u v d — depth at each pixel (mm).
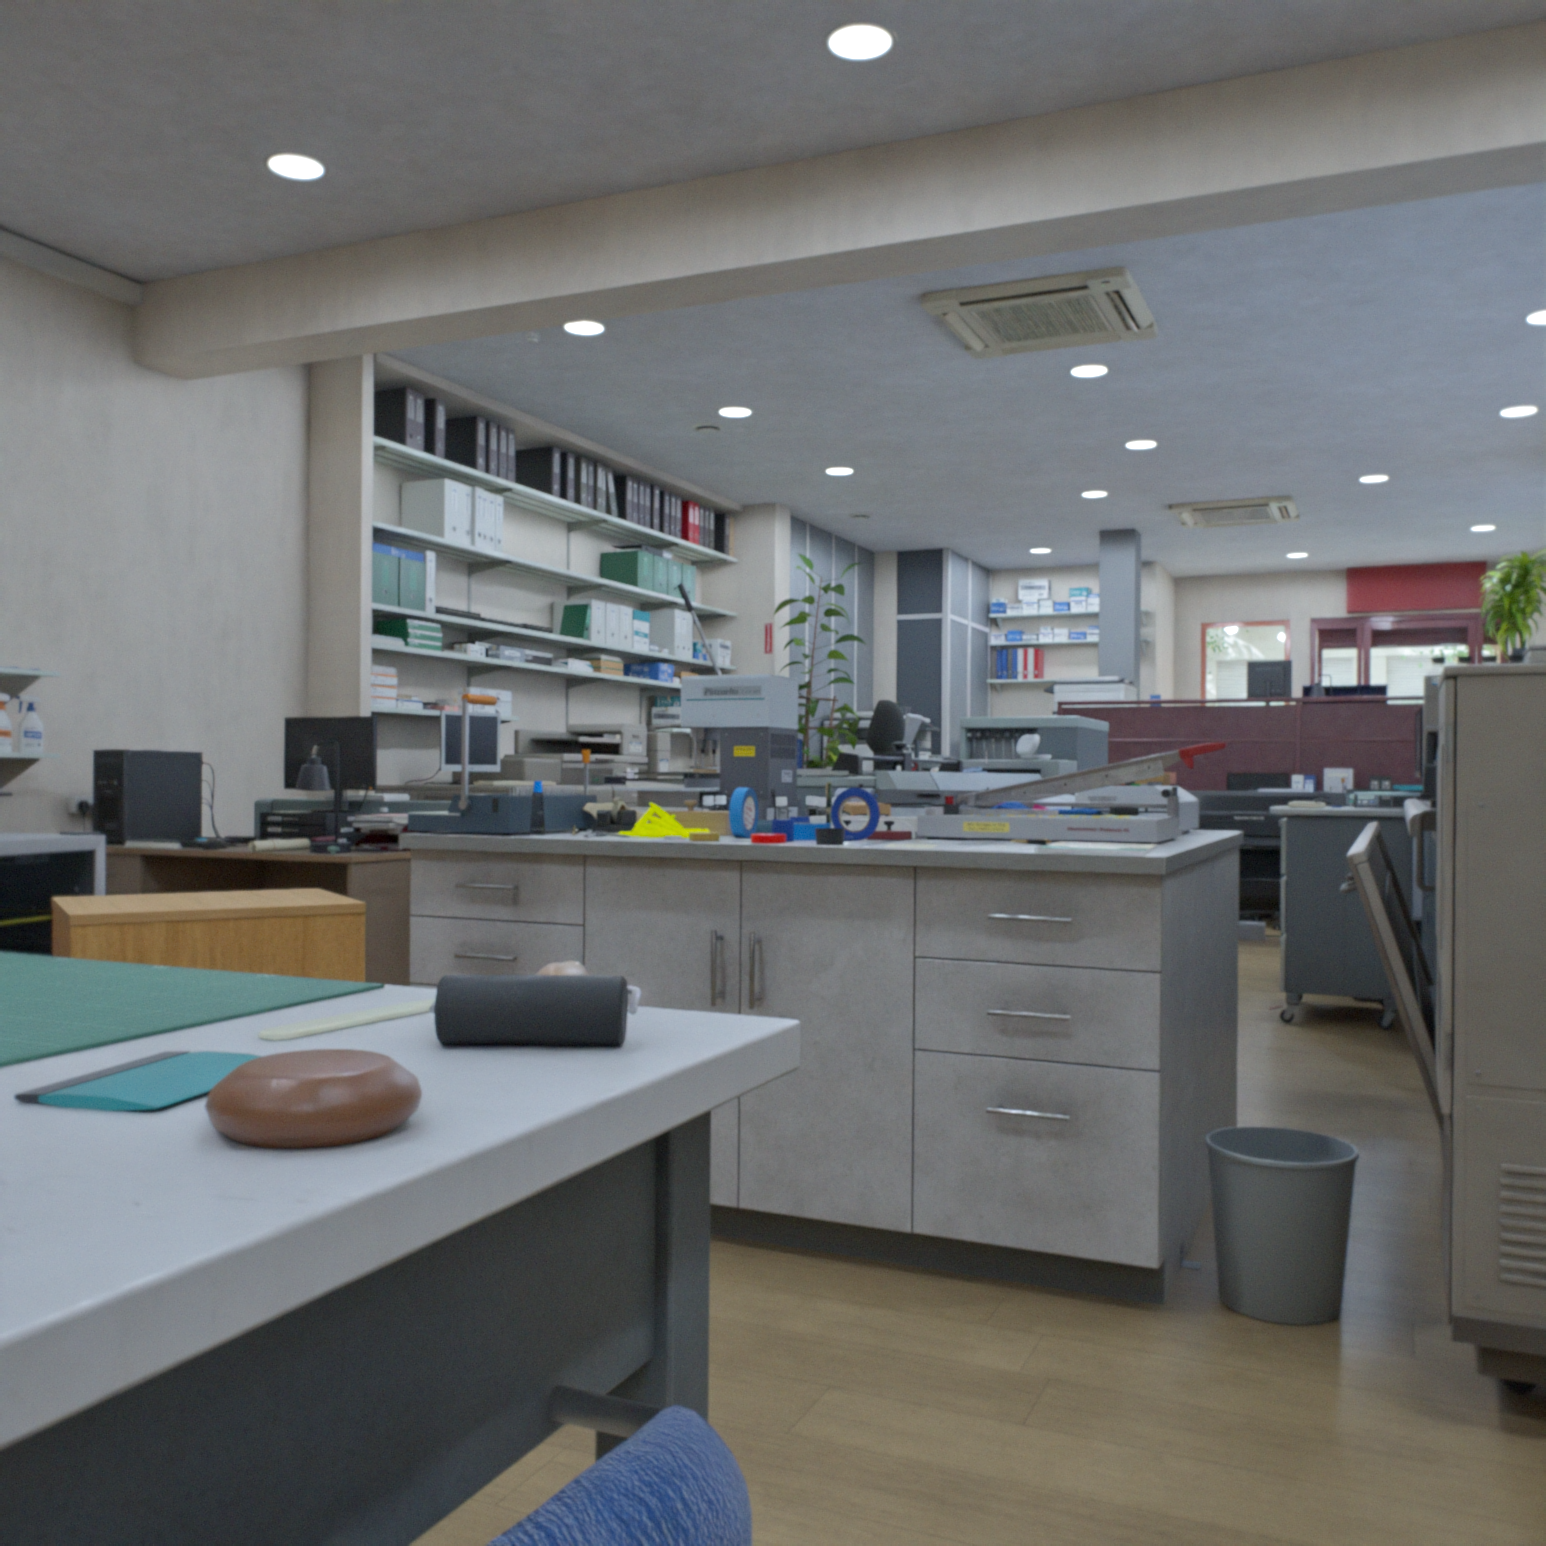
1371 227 5696
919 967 2941
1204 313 6761
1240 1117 4358
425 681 8445
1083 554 14029
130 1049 741
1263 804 8970
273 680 7304
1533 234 5755
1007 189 4794
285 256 6109
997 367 7676
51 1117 594
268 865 6271
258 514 7199
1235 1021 4015
